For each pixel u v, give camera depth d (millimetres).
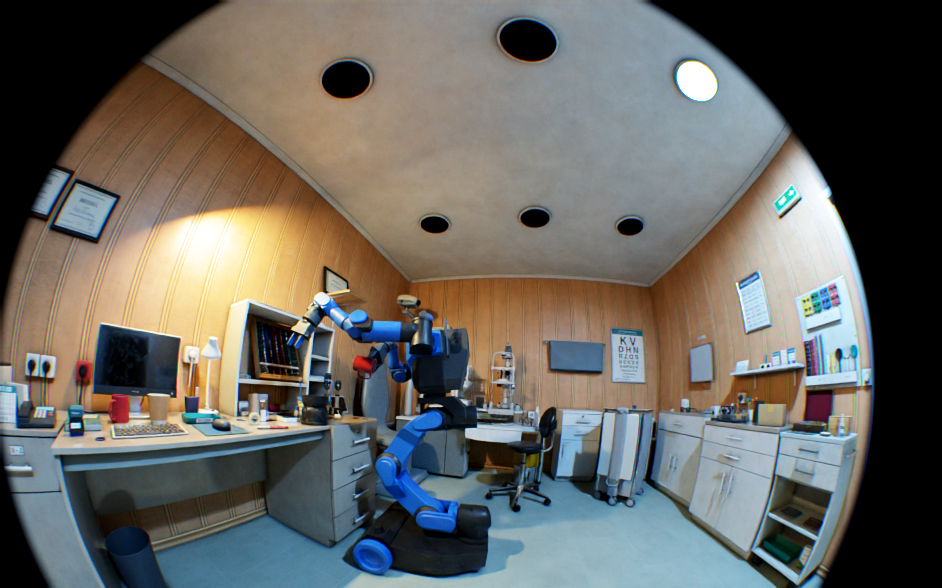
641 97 365
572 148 987
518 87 629
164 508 634
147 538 383
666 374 2226
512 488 2036
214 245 890
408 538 1112
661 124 463
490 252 2609
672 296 1966
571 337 2836
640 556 883
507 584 914
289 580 775
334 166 1321
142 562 272
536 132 942
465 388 2819
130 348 483
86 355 295
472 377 3194
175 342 705
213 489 906
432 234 2340
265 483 1305
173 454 443
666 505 1389
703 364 1463
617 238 1815
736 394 1010
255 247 1170
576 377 2792
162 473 631
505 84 626
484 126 975
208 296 937
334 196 1680
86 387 300
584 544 1172
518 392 3006
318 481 1157
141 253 484
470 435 2425
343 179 1482
